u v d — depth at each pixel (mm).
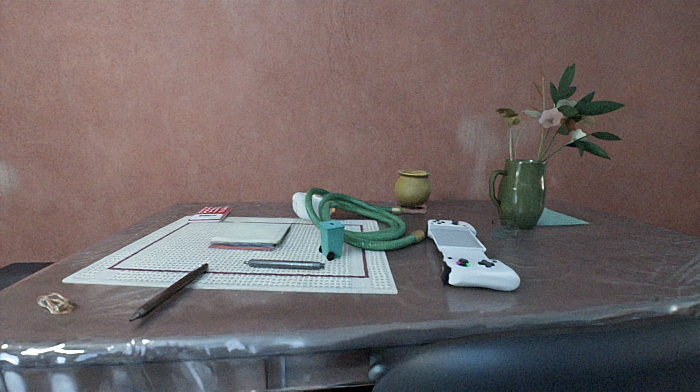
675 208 1111
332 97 858
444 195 968
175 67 787
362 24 829
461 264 398
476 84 907
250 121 842
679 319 233
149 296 358
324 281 404
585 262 488
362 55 846
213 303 349
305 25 810
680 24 958
